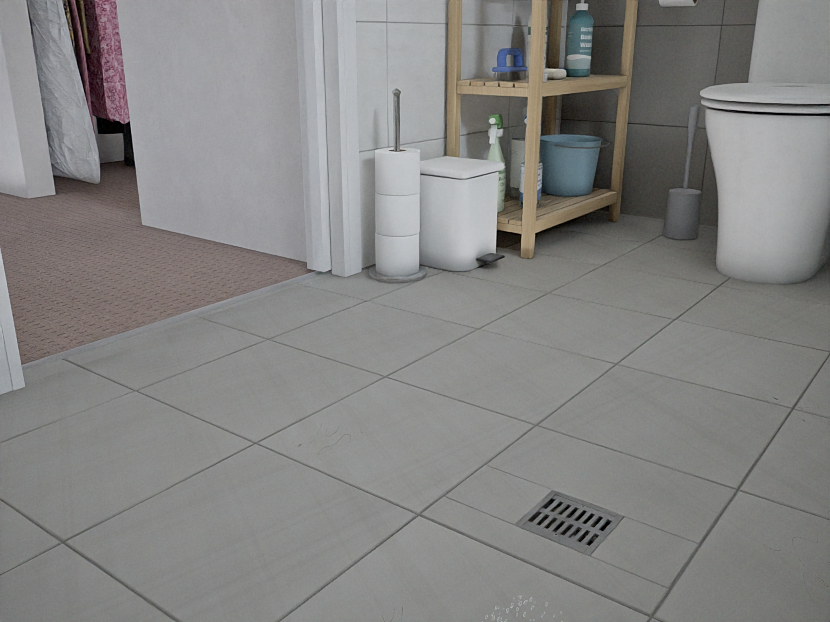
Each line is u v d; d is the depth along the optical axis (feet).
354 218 6.377
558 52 8.315
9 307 4.249
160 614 2.663
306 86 6.027
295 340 5.089
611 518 3.195
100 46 10.113
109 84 10.258
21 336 5.159
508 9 7.647
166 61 7.333
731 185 6.129
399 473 3.526
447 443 3.788
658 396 4.287
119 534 3.092
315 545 3.024
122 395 4.311
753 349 4.934
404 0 6.394
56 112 9.714
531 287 6.168
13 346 4.310
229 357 4.819
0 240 7.628
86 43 10.145
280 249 7.047
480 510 3.249
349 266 6.447
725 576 2.849
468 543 3.039
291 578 2.839
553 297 5.931
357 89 6.159
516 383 4.447
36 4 9.382
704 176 8.115
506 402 4.214
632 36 7.760
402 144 6.757
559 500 3.320
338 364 4.710
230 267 6.719
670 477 3.492
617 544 3.030
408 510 3.260
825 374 4.567
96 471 3.544
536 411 4.112
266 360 4.772
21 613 2.668
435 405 4.182
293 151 6.621
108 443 3.790
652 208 8.544
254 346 4.991
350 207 6.311
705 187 8.138
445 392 4.336
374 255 6.743
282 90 6.513
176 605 2.704
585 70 7.546
